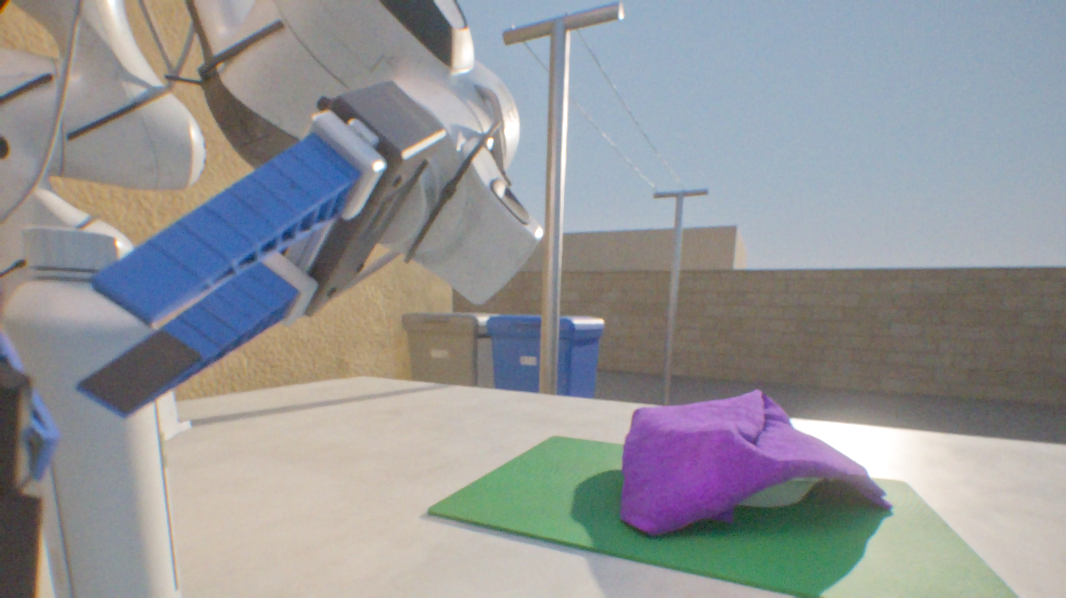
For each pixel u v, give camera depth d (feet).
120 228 2.731
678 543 1.095
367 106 0.627
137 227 2.803
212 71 1.060
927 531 1.193
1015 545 1.154
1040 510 1.381
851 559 1.040
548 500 1.328
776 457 1.137
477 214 0.915
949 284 22.021
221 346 0.589
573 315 30.030
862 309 23.578
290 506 1.256
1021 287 20.984
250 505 1.253
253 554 1.006
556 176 4.143
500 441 1.967
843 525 1.216
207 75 1.078
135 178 1.685
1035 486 1.591
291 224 0.507
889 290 23.008
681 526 1.119
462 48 1.006
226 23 1.093
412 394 2.994
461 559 1.018
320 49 0.936
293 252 0.721
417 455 1.740
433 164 0.842
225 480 1.425
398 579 0.933
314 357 4.000
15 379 0.321
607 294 28.919
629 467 1.333
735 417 1.491
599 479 1.512
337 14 0.895
